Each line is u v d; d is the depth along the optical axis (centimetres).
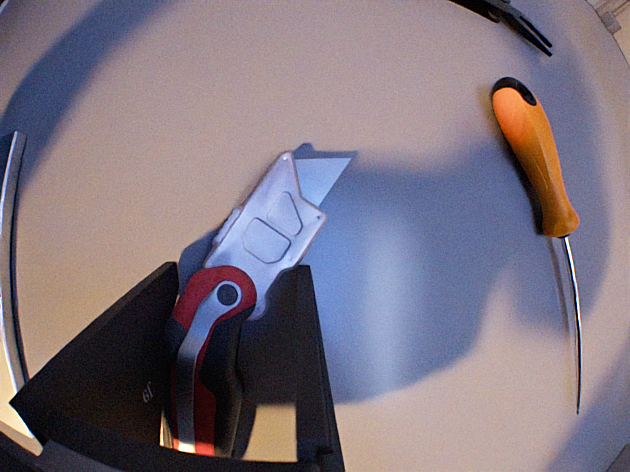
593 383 13.0
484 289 12.0
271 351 10.7
